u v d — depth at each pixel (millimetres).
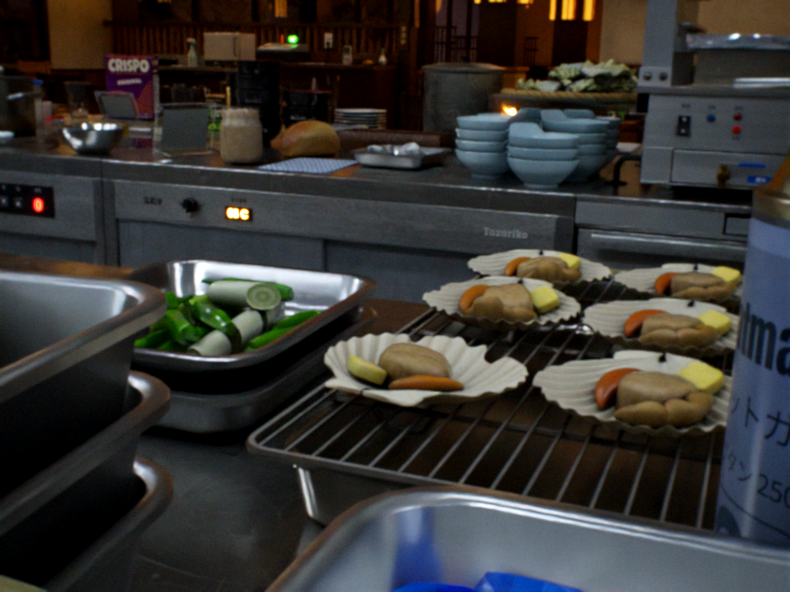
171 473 457
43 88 7873
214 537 397
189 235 1941
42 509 260
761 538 248
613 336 533
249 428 515
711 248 1542
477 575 243
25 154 2045
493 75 2311
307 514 419
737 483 256
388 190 1752
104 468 291
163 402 307
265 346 485
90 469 265
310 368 558
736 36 1656
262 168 1869
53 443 268
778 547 222
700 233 1575
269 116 2330
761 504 247
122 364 297
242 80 2309
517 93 2072
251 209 1866
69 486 272
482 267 686
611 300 714
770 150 1560
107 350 286
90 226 2023
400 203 1749
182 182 1913
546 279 646
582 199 1623
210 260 686
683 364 455
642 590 229
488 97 2316
